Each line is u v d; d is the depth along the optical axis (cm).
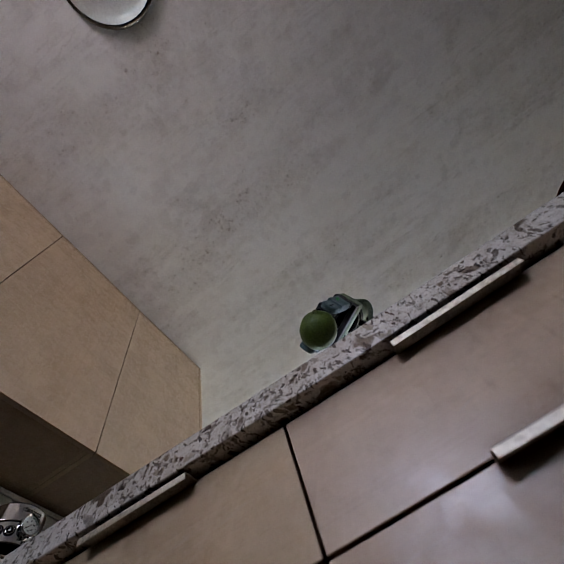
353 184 189.1
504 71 179.1
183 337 208.3
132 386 143.9
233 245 190.1
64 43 138.3
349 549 25.9
